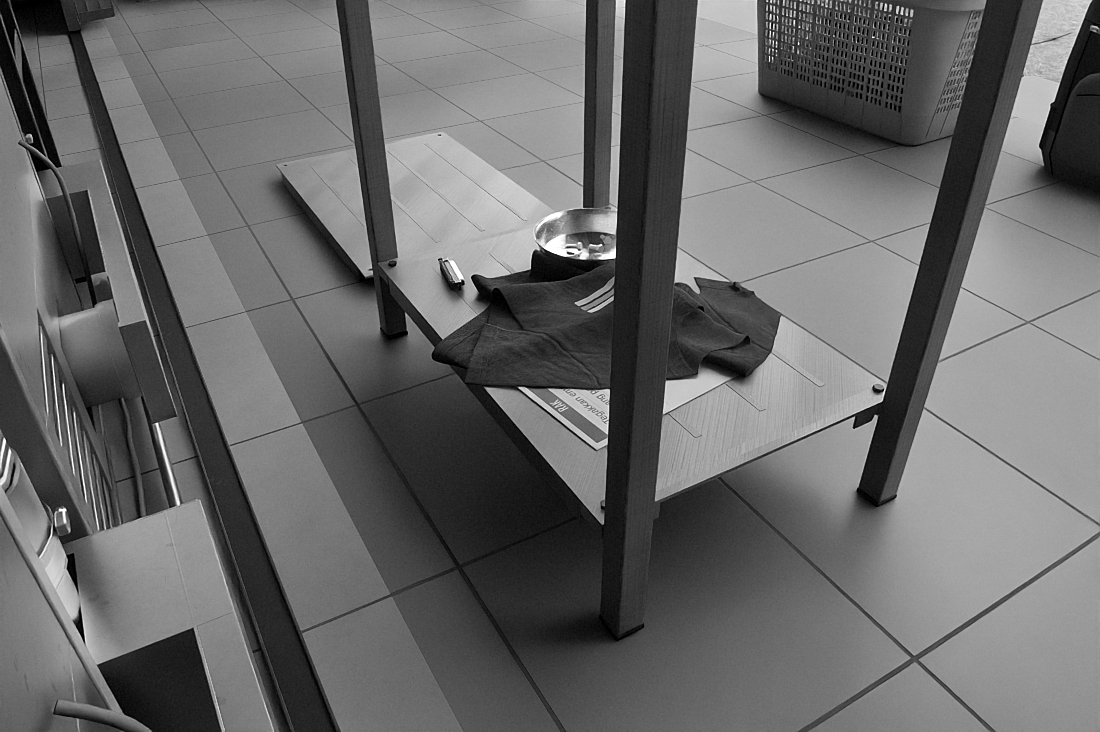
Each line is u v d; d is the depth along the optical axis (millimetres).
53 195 1087
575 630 739
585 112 1143
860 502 870
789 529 839
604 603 727
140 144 1809
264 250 1366
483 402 856
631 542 662
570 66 2292
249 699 469
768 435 776
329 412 1004
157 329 1164
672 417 799
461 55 2402
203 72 2297
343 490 890
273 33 2680
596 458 751
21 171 901
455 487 894
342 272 1299
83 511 595
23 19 3011
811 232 1410
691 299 917
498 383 843
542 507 868
